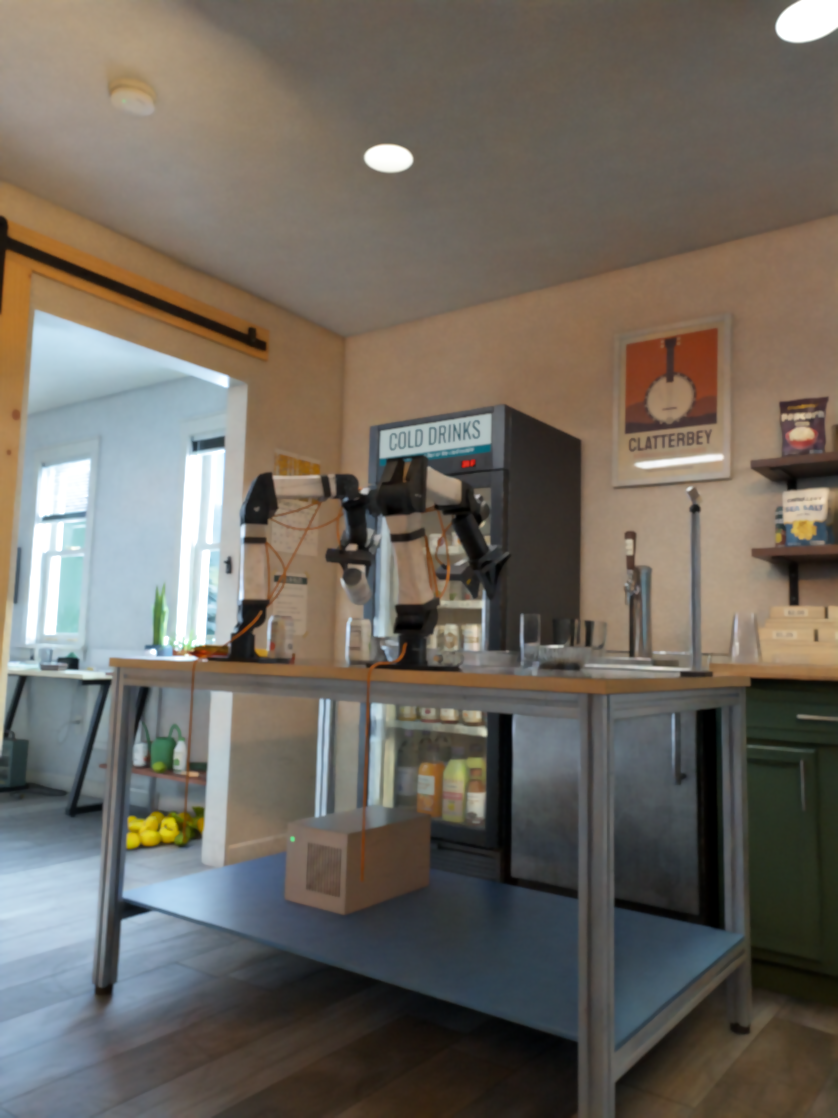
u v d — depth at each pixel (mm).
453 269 3559
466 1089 1867
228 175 2900
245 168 2854
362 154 2749
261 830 3787
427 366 4050
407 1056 2007
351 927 2157
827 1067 2027
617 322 3501
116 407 5479
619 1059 1566
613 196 2964
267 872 2653
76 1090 1825
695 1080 1940
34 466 5940
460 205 3049
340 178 2897
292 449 4040
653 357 3374
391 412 4149
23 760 5359
